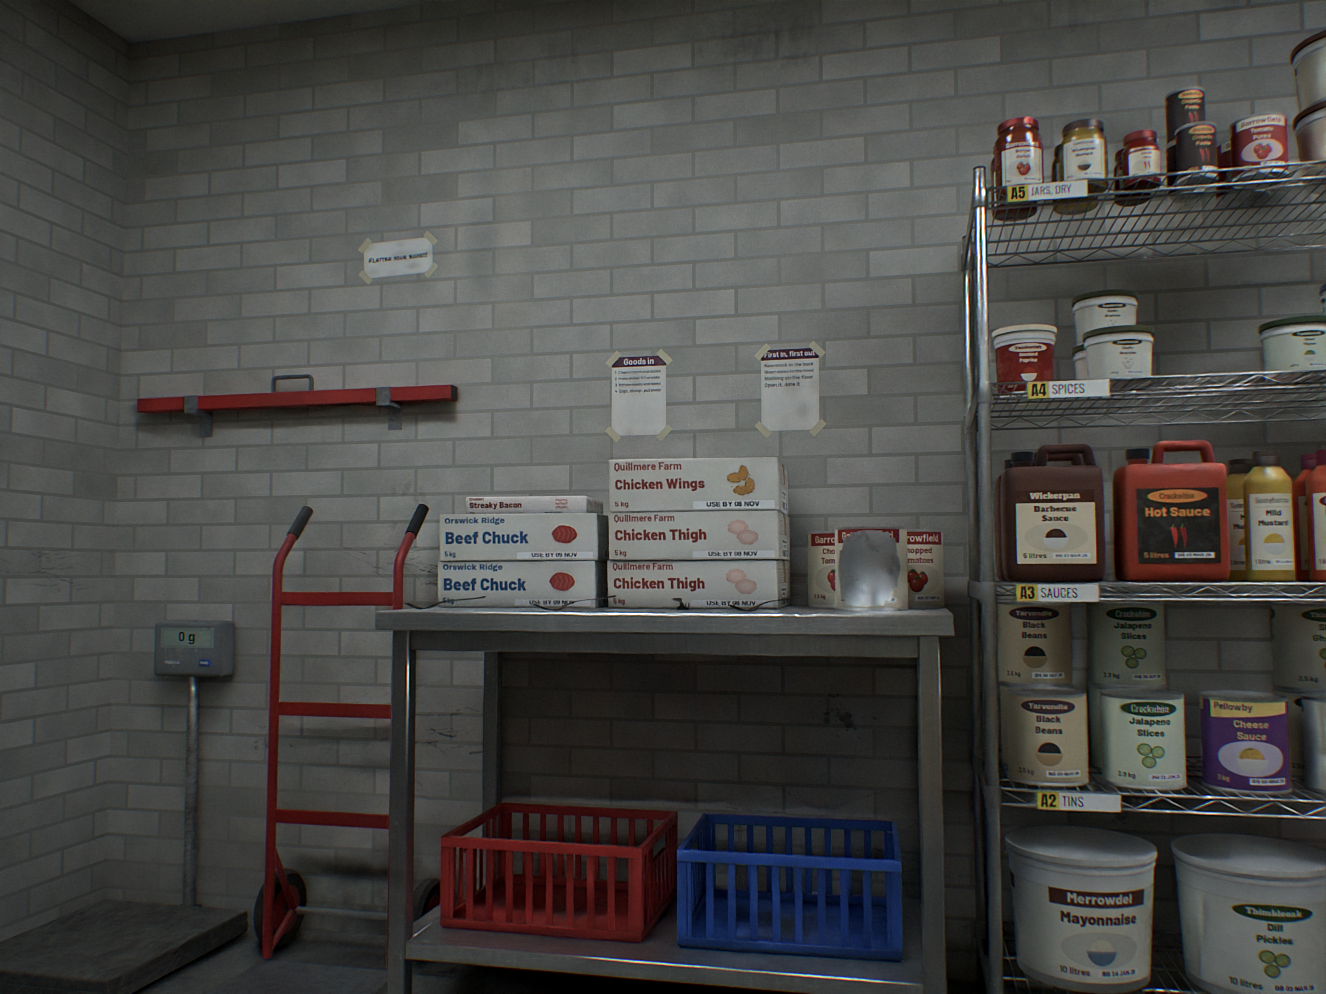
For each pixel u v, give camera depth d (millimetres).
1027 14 2645
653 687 2757
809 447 2703
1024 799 2538
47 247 2914
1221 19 2542
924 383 2648
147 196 3196
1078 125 2160
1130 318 2269
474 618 2234
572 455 2845
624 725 2769
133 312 3183
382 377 2985
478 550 2510
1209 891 2063
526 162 2925
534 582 2476
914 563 2374
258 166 3115
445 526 2534
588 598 2444
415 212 2992
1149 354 2129
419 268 2978
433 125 2995
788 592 2563
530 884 2300
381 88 3040
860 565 2225
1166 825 2465
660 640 2175
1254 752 2014
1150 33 2577
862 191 2711
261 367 3073
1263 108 2509
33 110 2875
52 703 2906
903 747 2608
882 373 2673
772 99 2779
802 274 2734
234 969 2638
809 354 2716
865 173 2712
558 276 2884
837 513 2677
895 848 2238
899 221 2686
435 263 2967
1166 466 2079
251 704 3016
